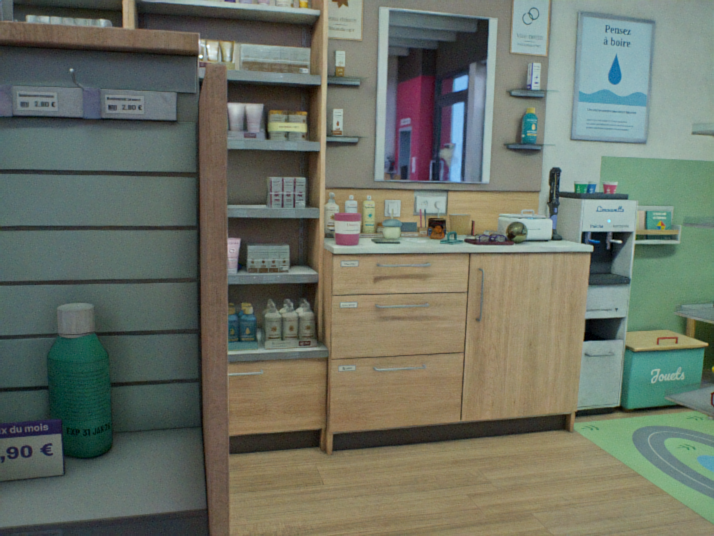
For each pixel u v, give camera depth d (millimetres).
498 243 2774
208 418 646
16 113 818
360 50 2932
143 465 827
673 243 3567
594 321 3419
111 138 862
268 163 2901
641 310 3581
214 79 571
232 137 2617
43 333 878
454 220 3025
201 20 2733
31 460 775
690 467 2664
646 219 3467
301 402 2686
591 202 3015
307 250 3005
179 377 935
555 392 2942
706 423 3152
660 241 3442
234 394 2607
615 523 2223
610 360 3181
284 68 2646
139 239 891
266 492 2392
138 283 901
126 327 905
